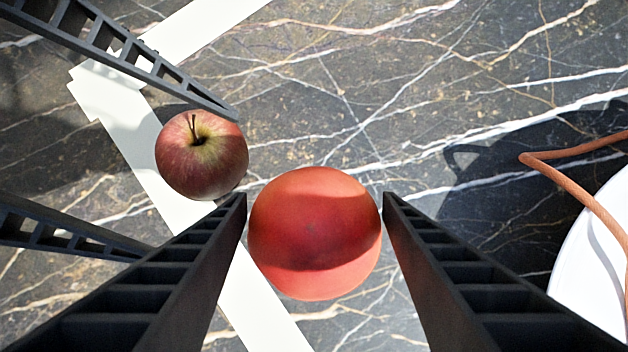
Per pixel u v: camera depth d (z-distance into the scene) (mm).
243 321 287
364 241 151
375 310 287
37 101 316
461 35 318
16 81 319
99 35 149
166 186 303
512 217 295
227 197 302
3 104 316
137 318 78
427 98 311
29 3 142
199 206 301
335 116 310
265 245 152
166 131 250
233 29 323
